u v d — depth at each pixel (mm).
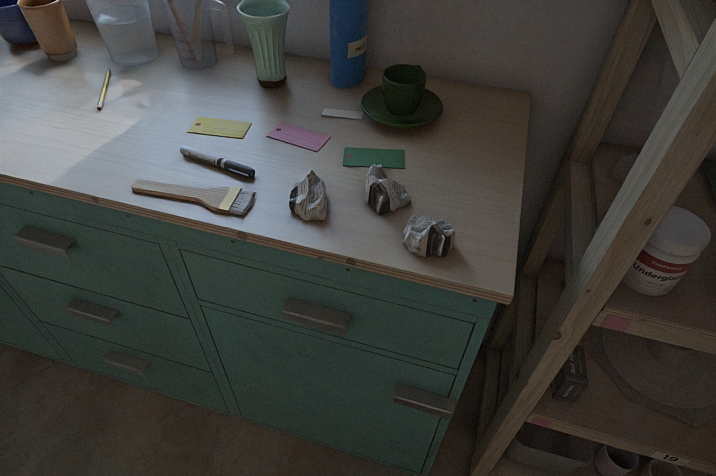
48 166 737
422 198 705
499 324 1368
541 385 864
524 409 940
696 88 458
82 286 982
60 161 747
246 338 932
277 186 717
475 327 694
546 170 1046
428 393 869
